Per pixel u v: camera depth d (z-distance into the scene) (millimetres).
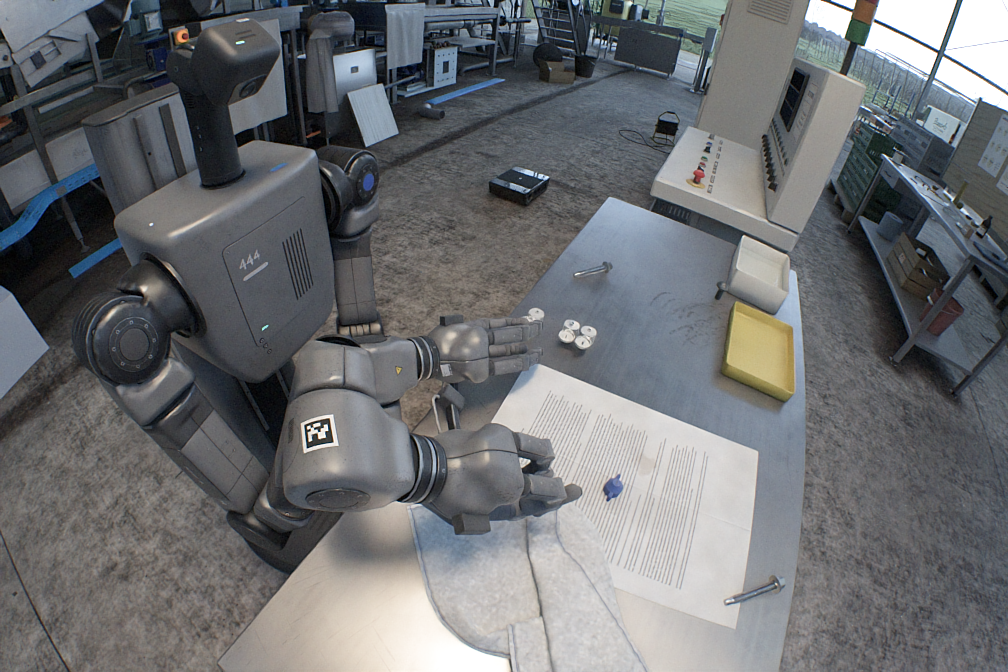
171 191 474
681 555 490
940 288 2041
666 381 715
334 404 290
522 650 390
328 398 292
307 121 3242
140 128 434
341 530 482
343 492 269
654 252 1022
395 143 3706
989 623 909
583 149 4000
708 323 842
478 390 669
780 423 661
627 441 620
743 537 508
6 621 702
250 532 540
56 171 1862
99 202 2738
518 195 2894
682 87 8038
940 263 2305
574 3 8091
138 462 1297
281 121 4149
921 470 1544
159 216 426
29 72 1401
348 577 441
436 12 4551
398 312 2063
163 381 422
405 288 2199
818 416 1788
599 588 441
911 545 1256
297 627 386
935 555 1203
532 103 5171
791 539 503
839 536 1324
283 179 522
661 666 386
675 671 380
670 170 1336
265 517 517
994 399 1957
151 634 882
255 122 2332
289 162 545
